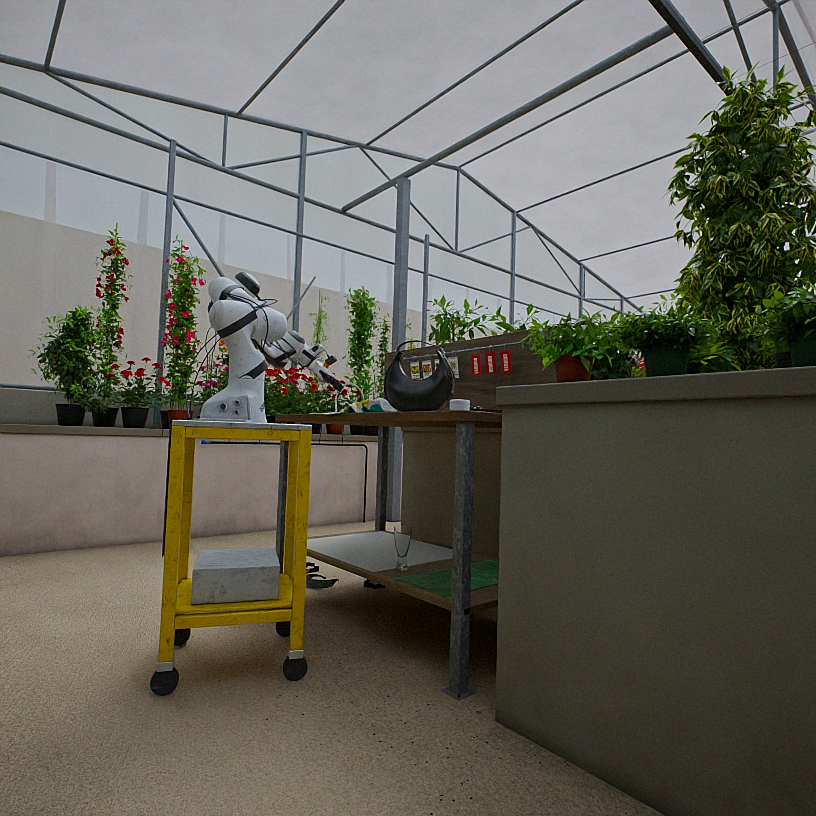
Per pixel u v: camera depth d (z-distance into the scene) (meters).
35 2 3.170
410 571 1.881
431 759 1.179
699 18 4.096
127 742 1.206
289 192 4.989
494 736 1.279
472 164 6.478
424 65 4.302
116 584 2.418
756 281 1.751
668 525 1.053
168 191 4.108
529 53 4.300
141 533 3.307
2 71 3.608
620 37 4.228
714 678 0.974
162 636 1.423
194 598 1.507
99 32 3.486
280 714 1.347
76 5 3.230
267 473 3.866
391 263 5.761
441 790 1.076
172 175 4.129
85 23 3.389
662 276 8.291
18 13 3.241
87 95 3.926
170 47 3.721
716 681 0.971
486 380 2.244
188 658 1.660
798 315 0.977
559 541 1.239
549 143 5.899
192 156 4.408
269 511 3.871
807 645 0.873
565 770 1.155
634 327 1.177
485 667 1.664
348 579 2.627
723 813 0.950
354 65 4.184
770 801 0.898
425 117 5.186
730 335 1.766
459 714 1.375
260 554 1.721
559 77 4.733
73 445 3.080
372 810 1.013
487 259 6.869
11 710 1.325
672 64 4.669
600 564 1.158
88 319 3.360
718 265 1.767
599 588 1.156
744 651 0.940
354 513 4.361
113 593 2.285
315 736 1.254
